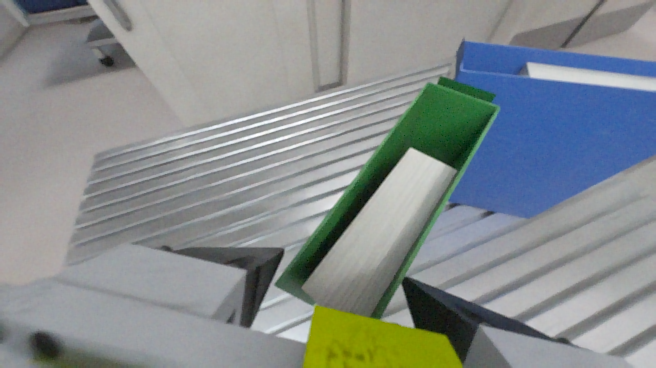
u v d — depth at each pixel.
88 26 3.072
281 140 0.460
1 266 1.221
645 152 0.203
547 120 0.205
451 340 0.076
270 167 0.419
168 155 0.445
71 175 1.566
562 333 0.266
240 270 0.068
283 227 0.353
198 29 0.981
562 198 0.280
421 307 0.100
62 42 2.819
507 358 0.055
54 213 1.396
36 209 1.420
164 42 0.975
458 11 1.518
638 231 0.317
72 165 1.619
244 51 1.118
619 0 1.890
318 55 1.370
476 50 0.222
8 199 1.475
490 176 0.285
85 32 2.961
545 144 0.226
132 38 0.926
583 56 0.198
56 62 2.525
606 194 0.352
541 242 0.327
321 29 1.255
